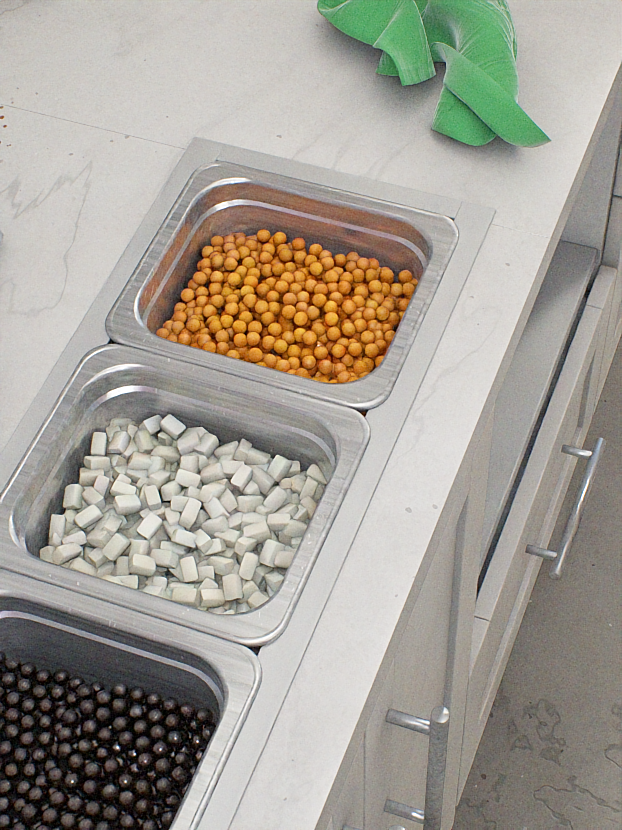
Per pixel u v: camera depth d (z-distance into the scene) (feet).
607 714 6.065
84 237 3.420
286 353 3.352
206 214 3.510
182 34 3.809
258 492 3.139
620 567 6.451
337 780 2.693
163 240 3.388
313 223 3.505
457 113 3.515
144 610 2.848
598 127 3.640
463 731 5.027
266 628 2.821
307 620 2.840
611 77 3.681
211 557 3.040
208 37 3.801
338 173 3.509
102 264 3.372
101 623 2.843
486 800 5.870
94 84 3.711
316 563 2.911
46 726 2.888
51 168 3.548
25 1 3.898
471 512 3.873
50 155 3.573
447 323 3.251
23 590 2.880
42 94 3.695
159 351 3.205
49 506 3.115
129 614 2.845
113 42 3.798
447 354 3.202
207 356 3.195
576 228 5.633
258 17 3.840
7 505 2.992
